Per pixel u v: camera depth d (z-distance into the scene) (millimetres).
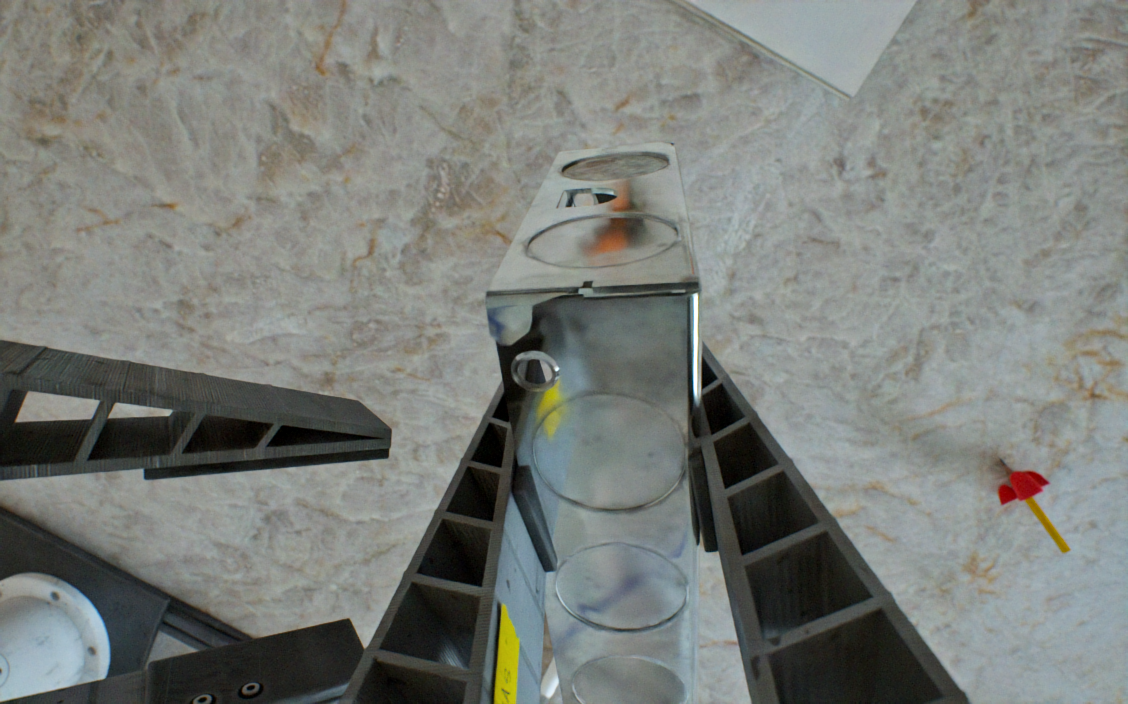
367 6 454
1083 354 423
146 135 489
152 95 484
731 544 68
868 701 68
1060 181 411
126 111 489
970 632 456
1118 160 405
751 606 62
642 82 437
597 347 74
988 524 445
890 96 418
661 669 106
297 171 477
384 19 454
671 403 77
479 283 470
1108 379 423
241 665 101
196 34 474
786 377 450
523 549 86
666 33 431
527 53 444
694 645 102
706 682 488
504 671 68
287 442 88
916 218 425
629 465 84
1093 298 417
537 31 441
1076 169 409
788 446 456
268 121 475
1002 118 411
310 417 88
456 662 84
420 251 473
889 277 432
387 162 467
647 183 104
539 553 92
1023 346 427
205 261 497
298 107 471
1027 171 413
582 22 437
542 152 452
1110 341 420
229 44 471
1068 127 406
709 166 438
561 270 76
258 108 475
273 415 85
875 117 420
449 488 87
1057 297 420
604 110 442
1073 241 415
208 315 502
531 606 85
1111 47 398
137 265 505
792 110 427
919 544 453
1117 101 401
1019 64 405
